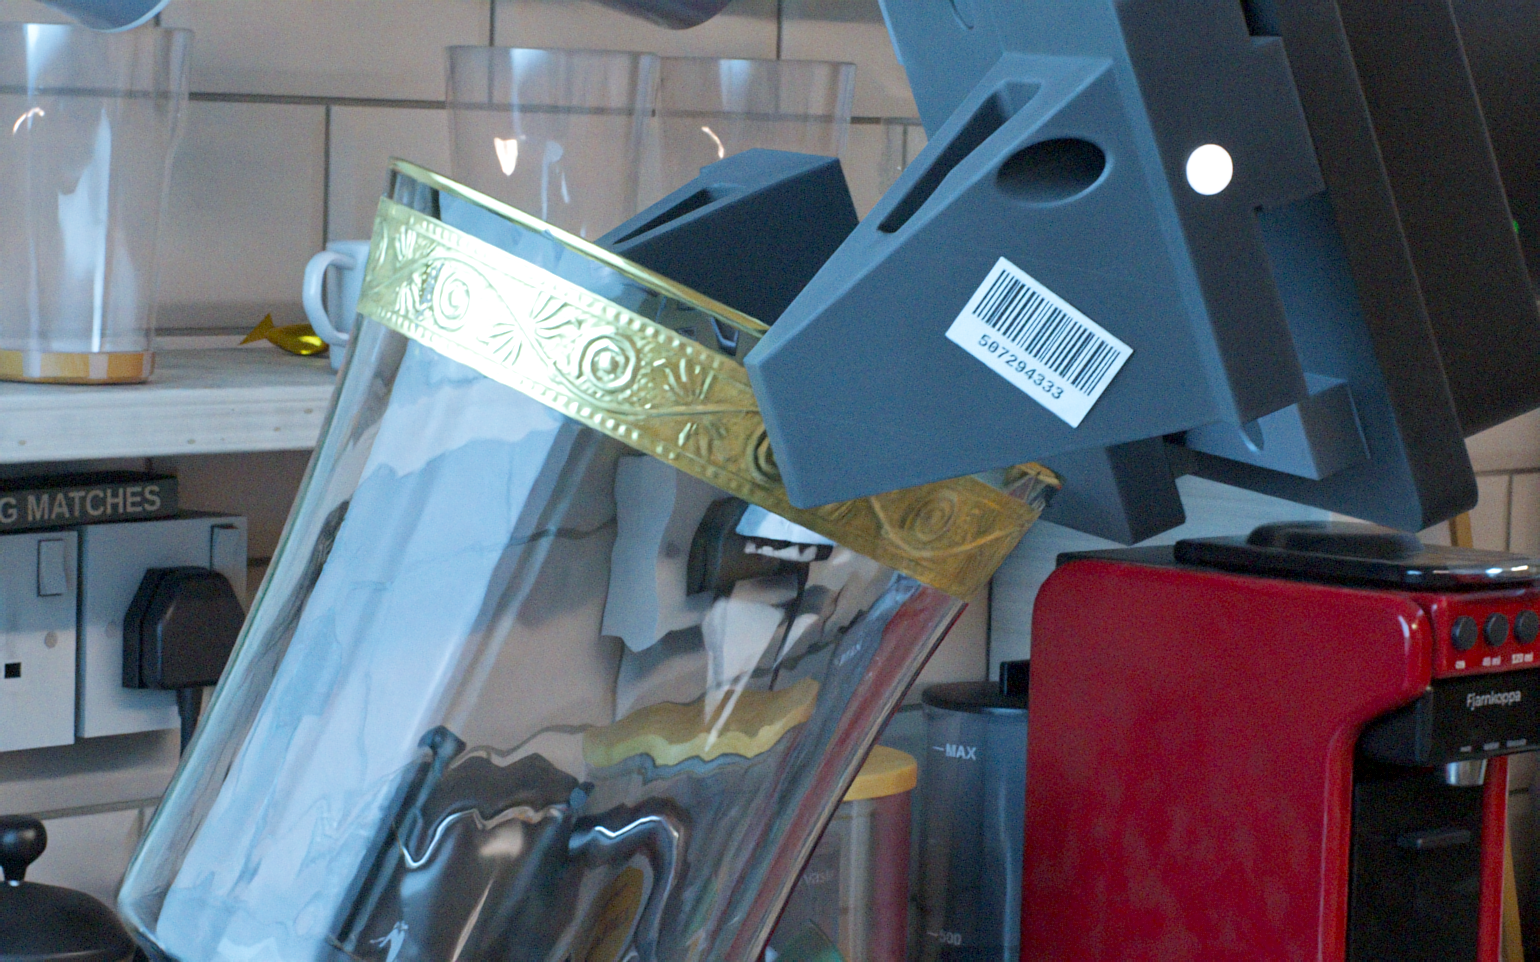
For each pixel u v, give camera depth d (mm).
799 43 2147
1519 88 491
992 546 480
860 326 442
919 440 444
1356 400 470
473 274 463
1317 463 471
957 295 439
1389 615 1922
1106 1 424
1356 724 1942
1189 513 2207
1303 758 1958
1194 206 429
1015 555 2281
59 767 1826
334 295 1695
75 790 1835
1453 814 2019
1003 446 442
